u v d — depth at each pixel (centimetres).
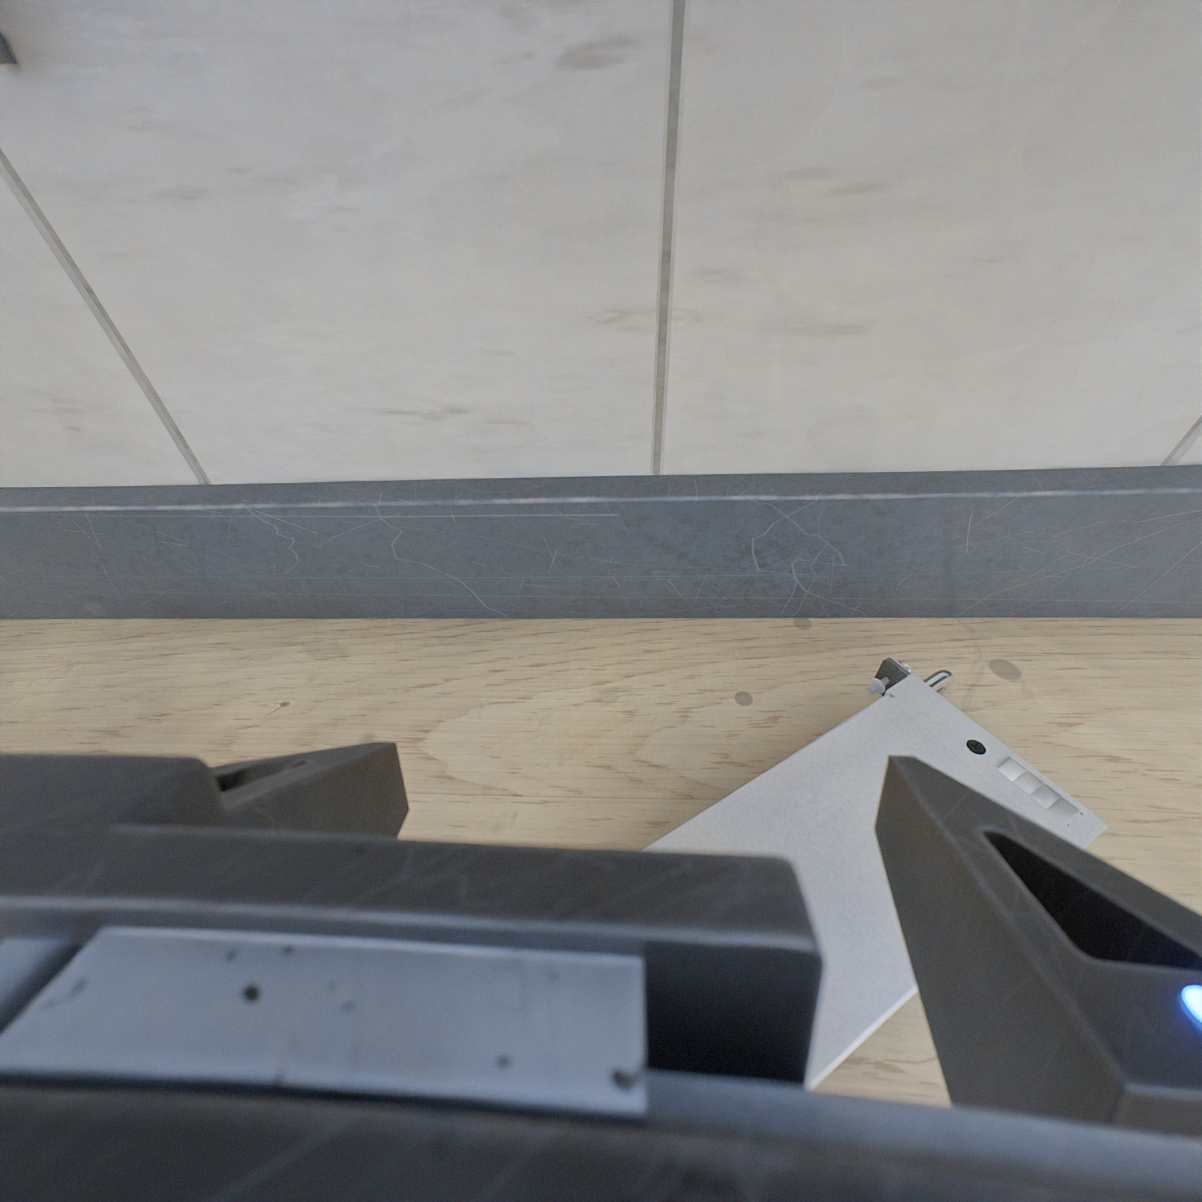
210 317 19.6
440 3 14.0
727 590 24.8
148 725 23.5
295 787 7.0
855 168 15.9
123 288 19.1
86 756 5.6
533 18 14.1
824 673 23.6
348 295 18.8
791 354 19.5
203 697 24.4
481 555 24.1
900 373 19.8
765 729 21.8
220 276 18.6
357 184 16.7
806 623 25.8
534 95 15.1
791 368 19.9
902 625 25.4
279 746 22.4
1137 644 23.9
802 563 23.6
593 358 20.0
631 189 16.4
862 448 21.9
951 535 22.2
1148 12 13.8
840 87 14.7
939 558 23.0
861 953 13.3
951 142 15.4
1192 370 19.3
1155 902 6.5
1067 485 20.9
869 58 14.4
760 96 14.9
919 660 23.9
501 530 23.1
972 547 22.5
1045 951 5.9
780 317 18.7
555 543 23.4
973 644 24.3
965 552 22.7
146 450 23.5
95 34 14.9
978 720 21.6
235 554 24.7
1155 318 18.3
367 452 23.1
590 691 23.6
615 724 22.4
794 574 24.0
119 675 25.6
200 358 20.6
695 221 16.9
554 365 20.2
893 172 15.9
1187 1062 5.0
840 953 13.3
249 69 15.1
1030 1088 6.0
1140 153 15.5
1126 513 21.1
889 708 18.1
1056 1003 5.6
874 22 14.0
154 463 23.9
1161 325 18.4
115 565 25.6
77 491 24.3
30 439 23.4
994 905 6.5
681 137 15.6
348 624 27.2
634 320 19.0
